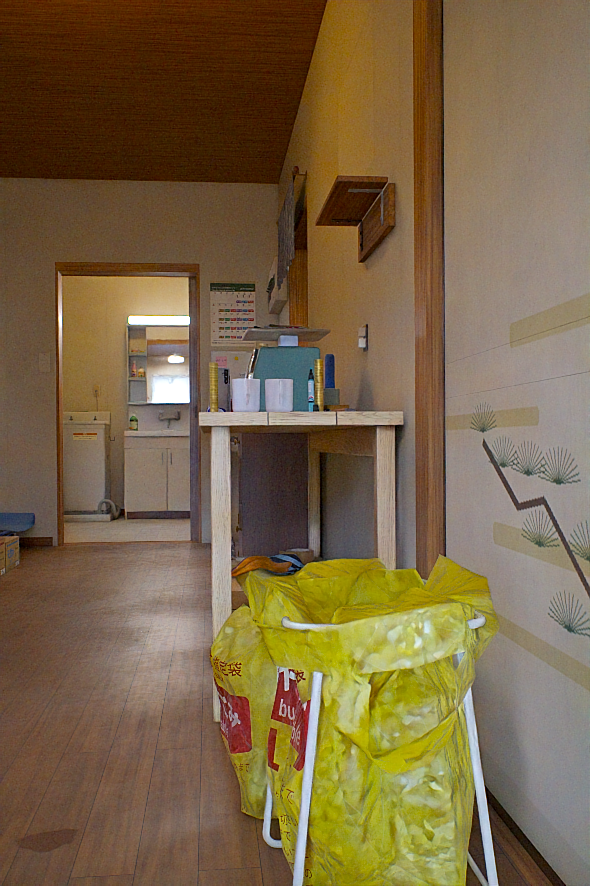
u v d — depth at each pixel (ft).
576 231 3.929
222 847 4.663
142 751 6.125
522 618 4.648
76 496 24.484
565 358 4.061
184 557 16.496
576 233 3.929
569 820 4.058
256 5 11.205
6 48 12.371
